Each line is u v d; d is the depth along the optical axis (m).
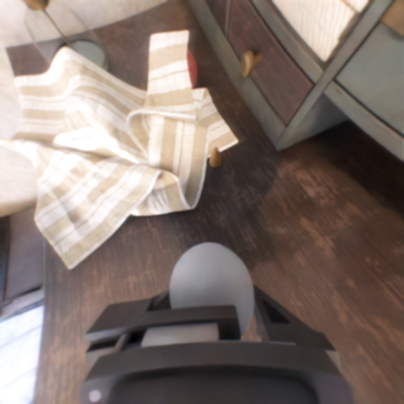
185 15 0.380
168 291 0.137
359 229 0.211
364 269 0.198
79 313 0.212
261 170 0.250
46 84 0.338
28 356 1.051
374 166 0.235
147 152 0.255
